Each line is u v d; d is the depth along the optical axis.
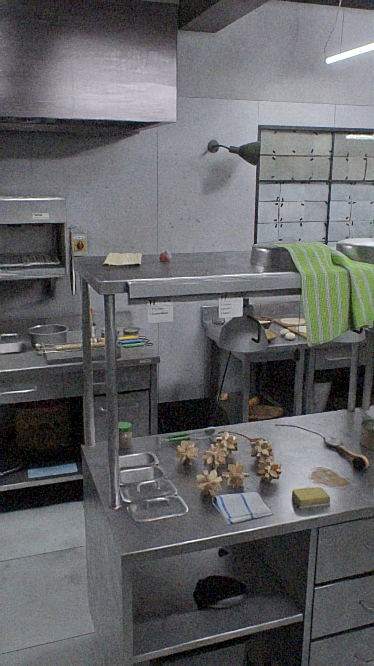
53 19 2.613
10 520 3.233
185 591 1.961
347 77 4.028
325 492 1.840
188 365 4.184
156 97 2.835
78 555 2.941
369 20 3.977
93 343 3.306
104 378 3.249
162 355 4.102
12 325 3.697
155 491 1.900
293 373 4.479
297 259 1.792
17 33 2.582
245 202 4.017
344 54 3.474
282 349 3.545
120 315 3.903
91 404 2.161
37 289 3.721
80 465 3.449
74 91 2.713
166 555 1.630
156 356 3.301
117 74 2.754
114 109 2.788
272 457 1.965
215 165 3.887
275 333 3.618
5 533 3.116
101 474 2.006
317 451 2.183
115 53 2.729
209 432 2.309
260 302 4.225
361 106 4.113
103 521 1.842
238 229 4.050
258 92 3.857
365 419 2.470
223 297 1.716
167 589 1.970
